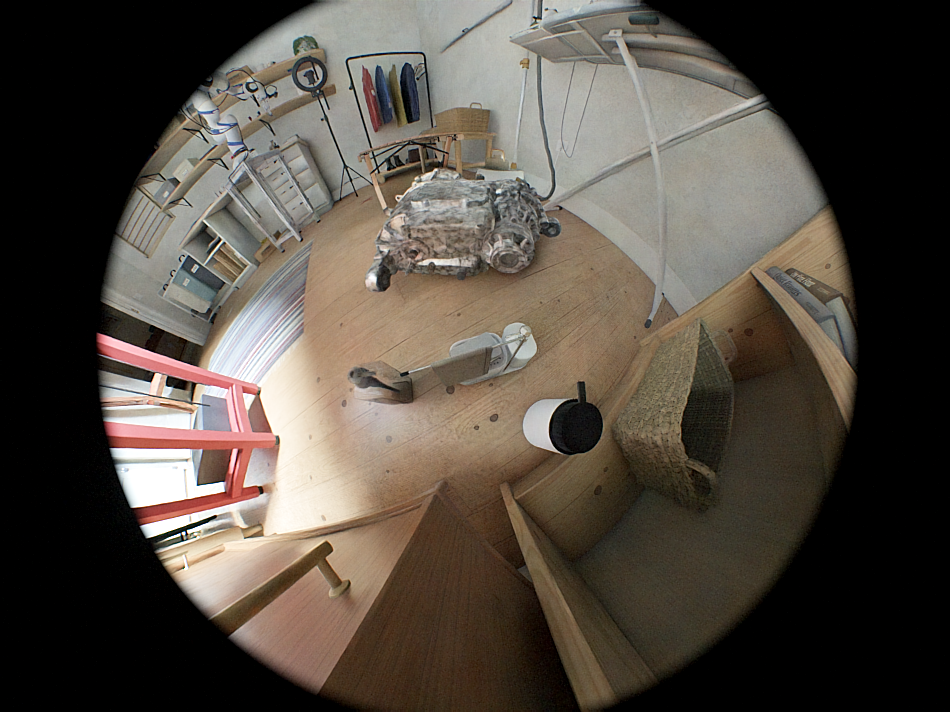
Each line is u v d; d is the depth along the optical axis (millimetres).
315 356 403
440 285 497
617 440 237
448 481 300
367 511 246
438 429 347
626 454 221
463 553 86
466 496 286
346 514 230
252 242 648
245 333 441
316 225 899
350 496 257
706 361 188
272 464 235
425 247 380
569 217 754
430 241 372
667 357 238
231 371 339
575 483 222
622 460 228
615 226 610
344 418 340
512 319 452
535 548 93
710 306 157
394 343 423
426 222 307
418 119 688
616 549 112
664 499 127
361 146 817
